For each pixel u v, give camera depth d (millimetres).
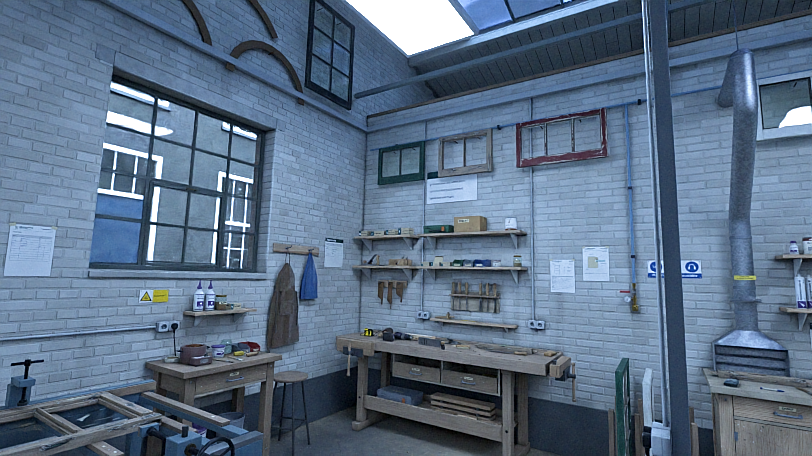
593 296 3510
